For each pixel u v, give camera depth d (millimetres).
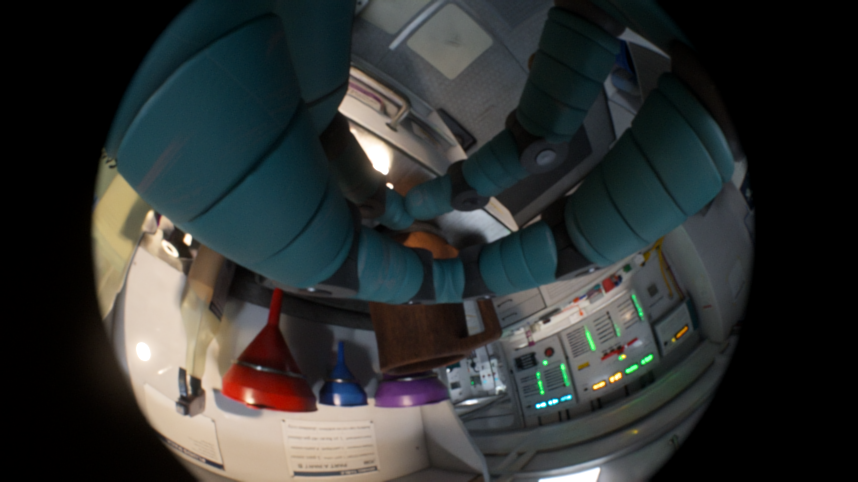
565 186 1546
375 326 215
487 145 65
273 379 161
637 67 330
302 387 189
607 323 1177
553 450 645
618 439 322
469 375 5506
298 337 327
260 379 149
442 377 2413
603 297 1380
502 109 1012
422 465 273
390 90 189
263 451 126
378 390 306
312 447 193
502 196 1556
